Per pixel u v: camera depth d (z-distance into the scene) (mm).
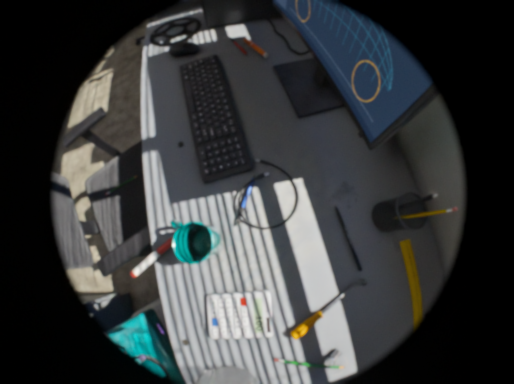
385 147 499
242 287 409
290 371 360
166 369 470
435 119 369
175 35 615
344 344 374
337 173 478
